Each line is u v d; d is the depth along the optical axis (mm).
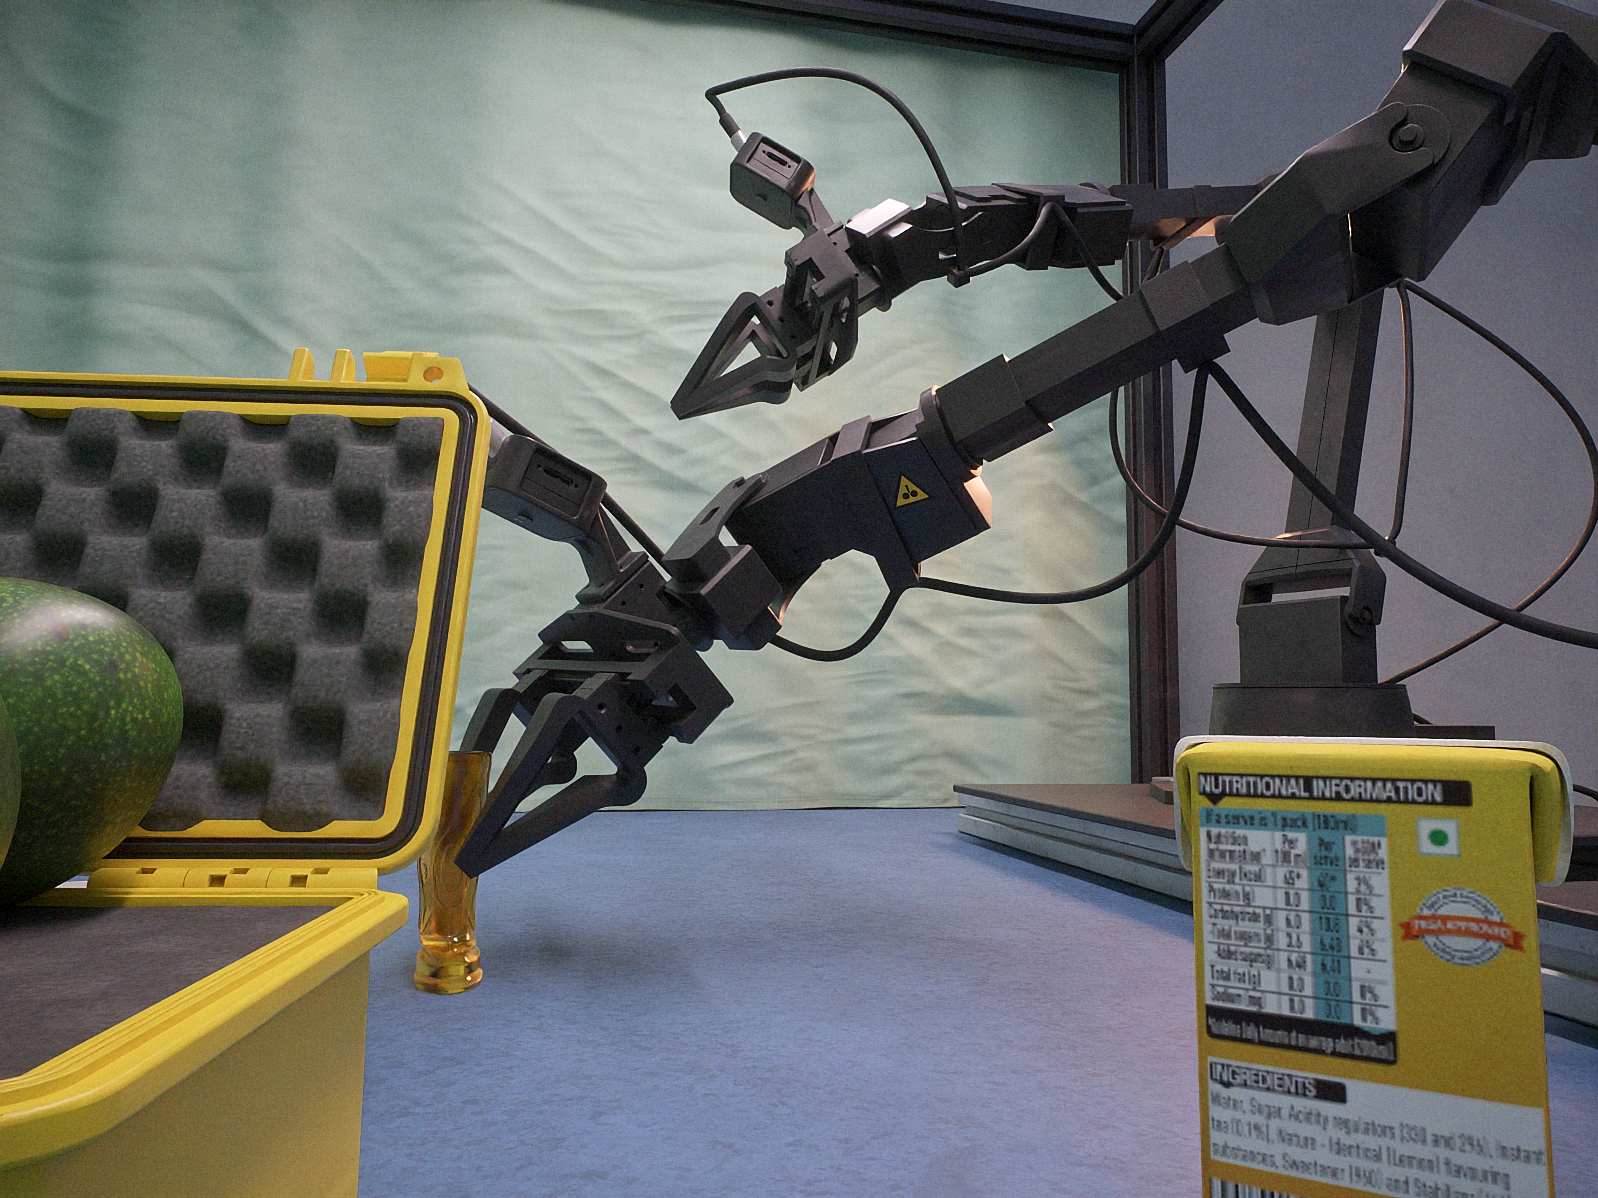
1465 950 173
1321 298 453
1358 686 712
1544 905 374
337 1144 224
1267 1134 186
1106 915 590
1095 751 1275
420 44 1166
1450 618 1552
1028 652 1240
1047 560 1260
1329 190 391
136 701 225
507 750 1106
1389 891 179
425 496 306
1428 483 1566
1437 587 408
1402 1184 175
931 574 1235
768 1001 411
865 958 483
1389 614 1536
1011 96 1310
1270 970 187
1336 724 709
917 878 708
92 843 225
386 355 338
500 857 437
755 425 1196
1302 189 397
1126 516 1277
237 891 245
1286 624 771
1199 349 466
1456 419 1584
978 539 1259
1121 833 703
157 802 264
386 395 324
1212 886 193
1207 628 1485
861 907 604
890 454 494
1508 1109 169
